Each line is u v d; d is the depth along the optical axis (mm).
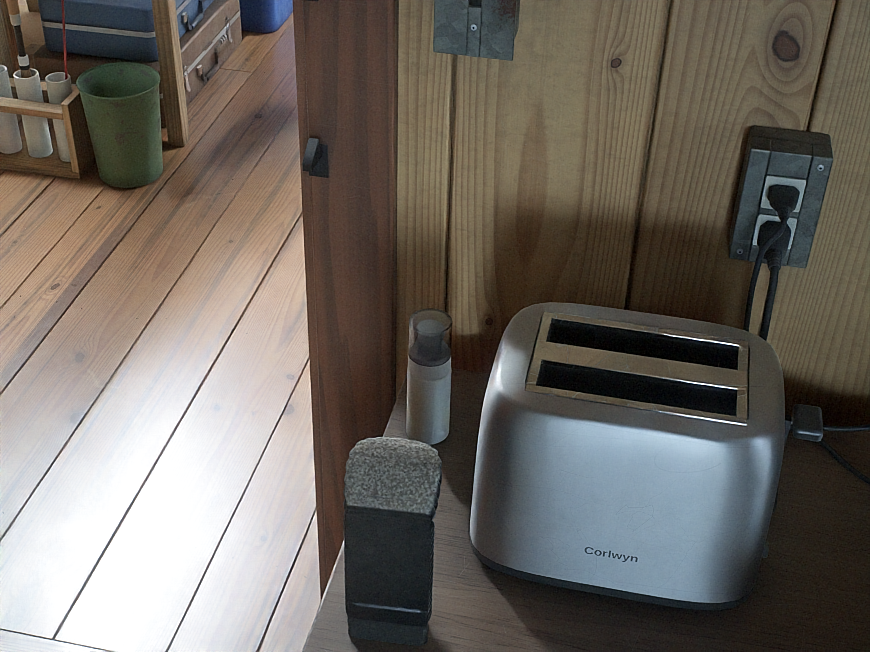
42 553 2106
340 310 1293
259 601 2033
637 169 1143
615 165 1145
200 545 2130
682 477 902
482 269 1246
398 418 1167
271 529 2164
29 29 3845
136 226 2947
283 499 2224
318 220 1232
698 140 1113
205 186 3105
